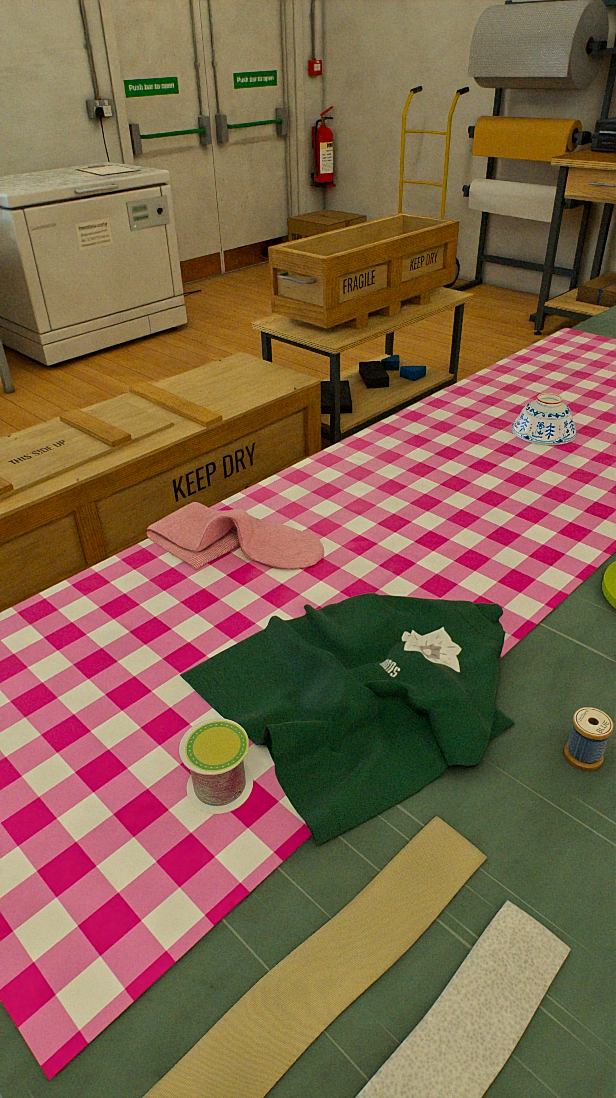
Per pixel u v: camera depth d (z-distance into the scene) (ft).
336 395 9.047
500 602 2.617
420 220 10.044
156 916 1.709
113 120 13.981
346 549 2.915
